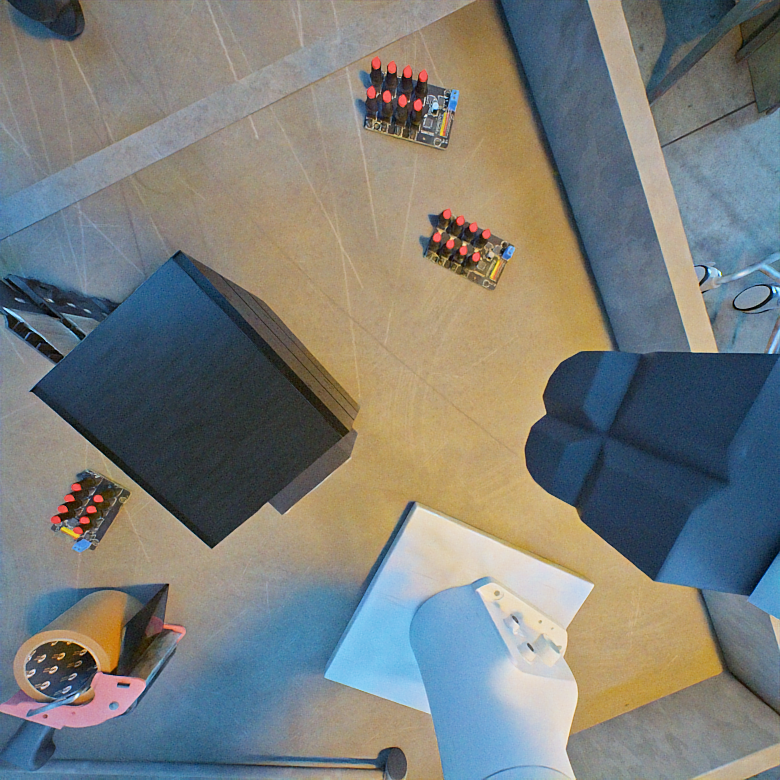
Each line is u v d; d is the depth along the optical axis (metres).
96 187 0.256
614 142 0.222
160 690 0.339
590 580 0.351
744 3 0.664
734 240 1.005
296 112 0.257
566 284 0.294
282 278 0.277
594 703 0.381
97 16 0.238
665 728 0.360
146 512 0.305
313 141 0.261
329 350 0.290
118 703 0.268
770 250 1.018
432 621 0.302
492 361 0.302
